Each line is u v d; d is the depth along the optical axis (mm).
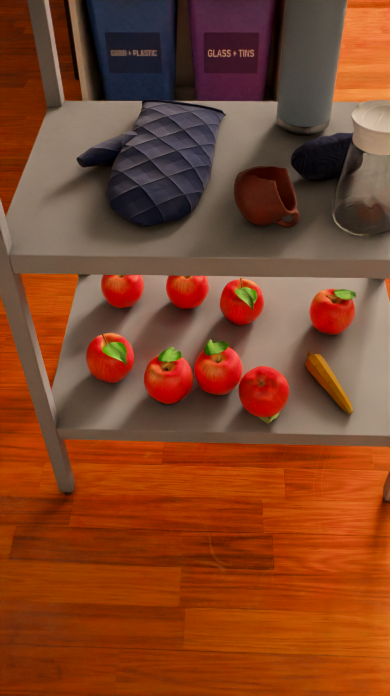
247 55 1927
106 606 1066
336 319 1146
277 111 990
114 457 1260
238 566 1108
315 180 894
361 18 2691
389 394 1099
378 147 741
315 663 1002
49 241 825
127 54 1939
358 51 2477
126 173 880
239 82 1992
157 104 1018
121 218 856
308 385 1115
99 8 1842
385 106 768
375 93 2248
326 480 1219
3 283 839
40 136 1001
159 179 872
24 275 1627
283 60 929
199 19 1855
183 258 801
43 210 870
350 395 1099
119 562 1116
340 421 1062
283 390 1029
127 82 2005
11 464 1253
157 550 1130
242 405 1088
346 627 1037
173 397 1054
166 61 1951
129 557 1122
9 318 883
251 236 826
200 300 1215
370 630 1034
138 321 1226
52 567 1112
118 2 1828
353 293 1174
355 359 1153
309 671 994
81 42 1890
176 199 848
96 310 1248
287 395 1040
